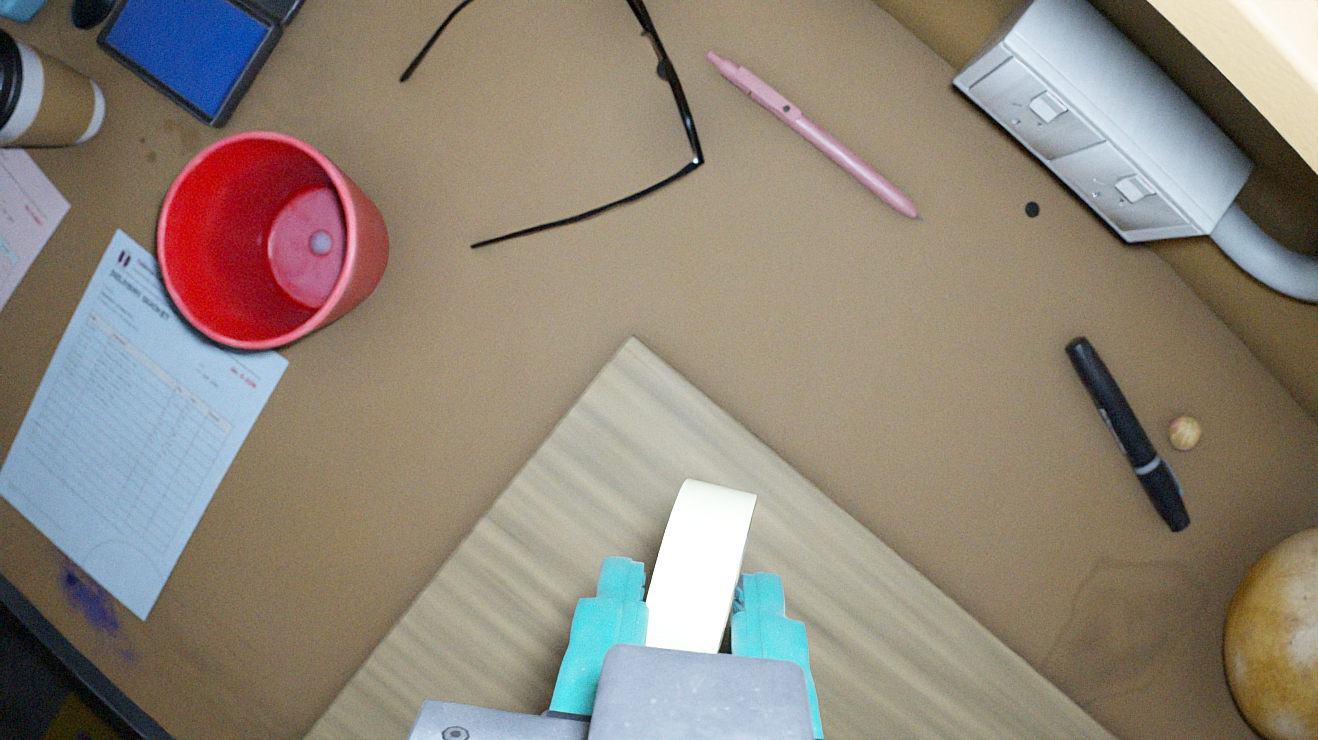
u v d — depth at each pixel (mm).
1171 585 479
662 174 477
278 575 518
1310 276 309
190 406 511
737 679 127
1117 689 488
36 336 515
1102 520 479
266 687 527
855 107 466
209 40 473
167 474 516
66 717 1550
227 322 421
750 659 132
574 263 486
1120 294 465
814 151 470
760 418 487
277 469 511
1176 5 110
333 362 501
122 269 505
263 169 437
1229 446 468
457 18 476
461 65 479
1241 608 429
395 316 496
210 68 475
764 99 457
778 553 482
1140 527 477
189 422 512
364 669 507
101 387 514
